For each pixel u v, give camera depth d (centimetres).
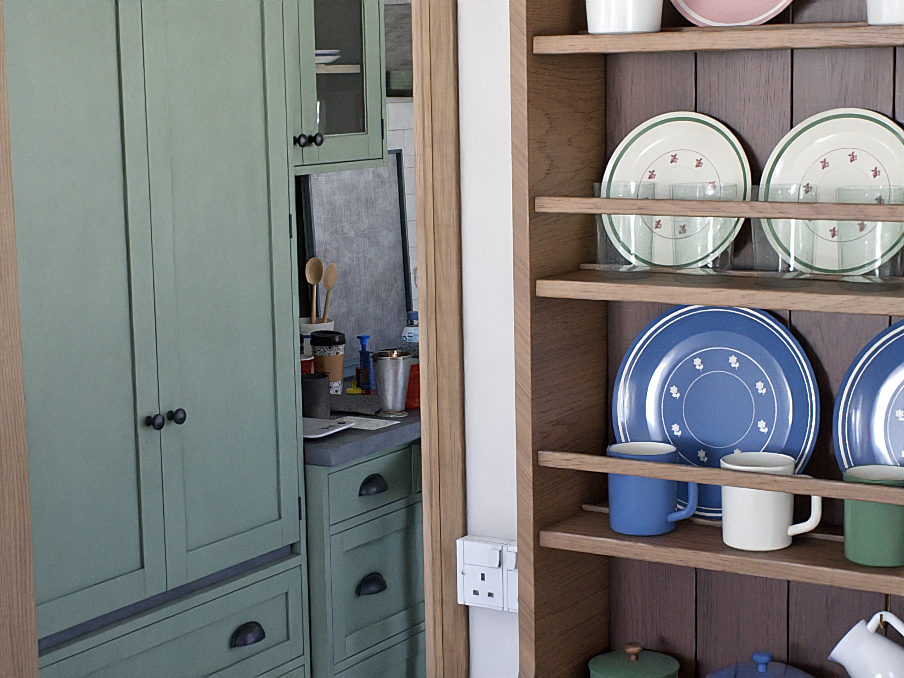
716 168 211.5
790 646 216.1
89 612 336.4
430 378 239.8
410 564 422.4
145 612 351.7
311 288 474.3
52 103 321.7
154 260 345.7
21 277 317.8
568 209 203.9
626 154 216.8
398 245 507.8
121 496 343.0
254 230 372.2
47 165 321.5
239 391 371.2
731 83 210.5
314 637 396.1
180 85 350.2
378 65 448.9
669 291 198.8
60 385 327.5
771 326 210.3
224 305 365.5
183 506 357.2
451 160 233.6
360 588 403.7
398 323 508.2
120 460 342.2
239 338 370.2
